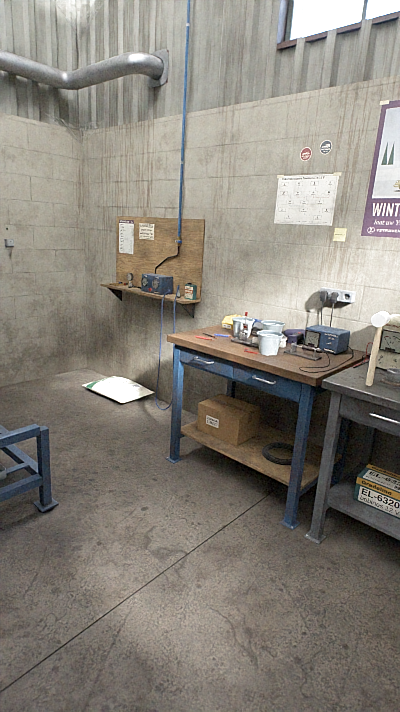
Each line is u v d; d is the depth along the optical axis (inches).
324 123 101.26
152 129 138.67
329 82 98.92
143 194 146.63
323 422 114.92
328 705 58.99
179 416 114.65
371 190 96.69
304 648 66.82
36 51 145.29
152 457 119.16
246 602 74.41
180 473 112.20
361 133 96.12
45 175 156.46
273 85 108.44
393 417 75.00
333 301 104.34
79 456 117.51
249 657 64.89
